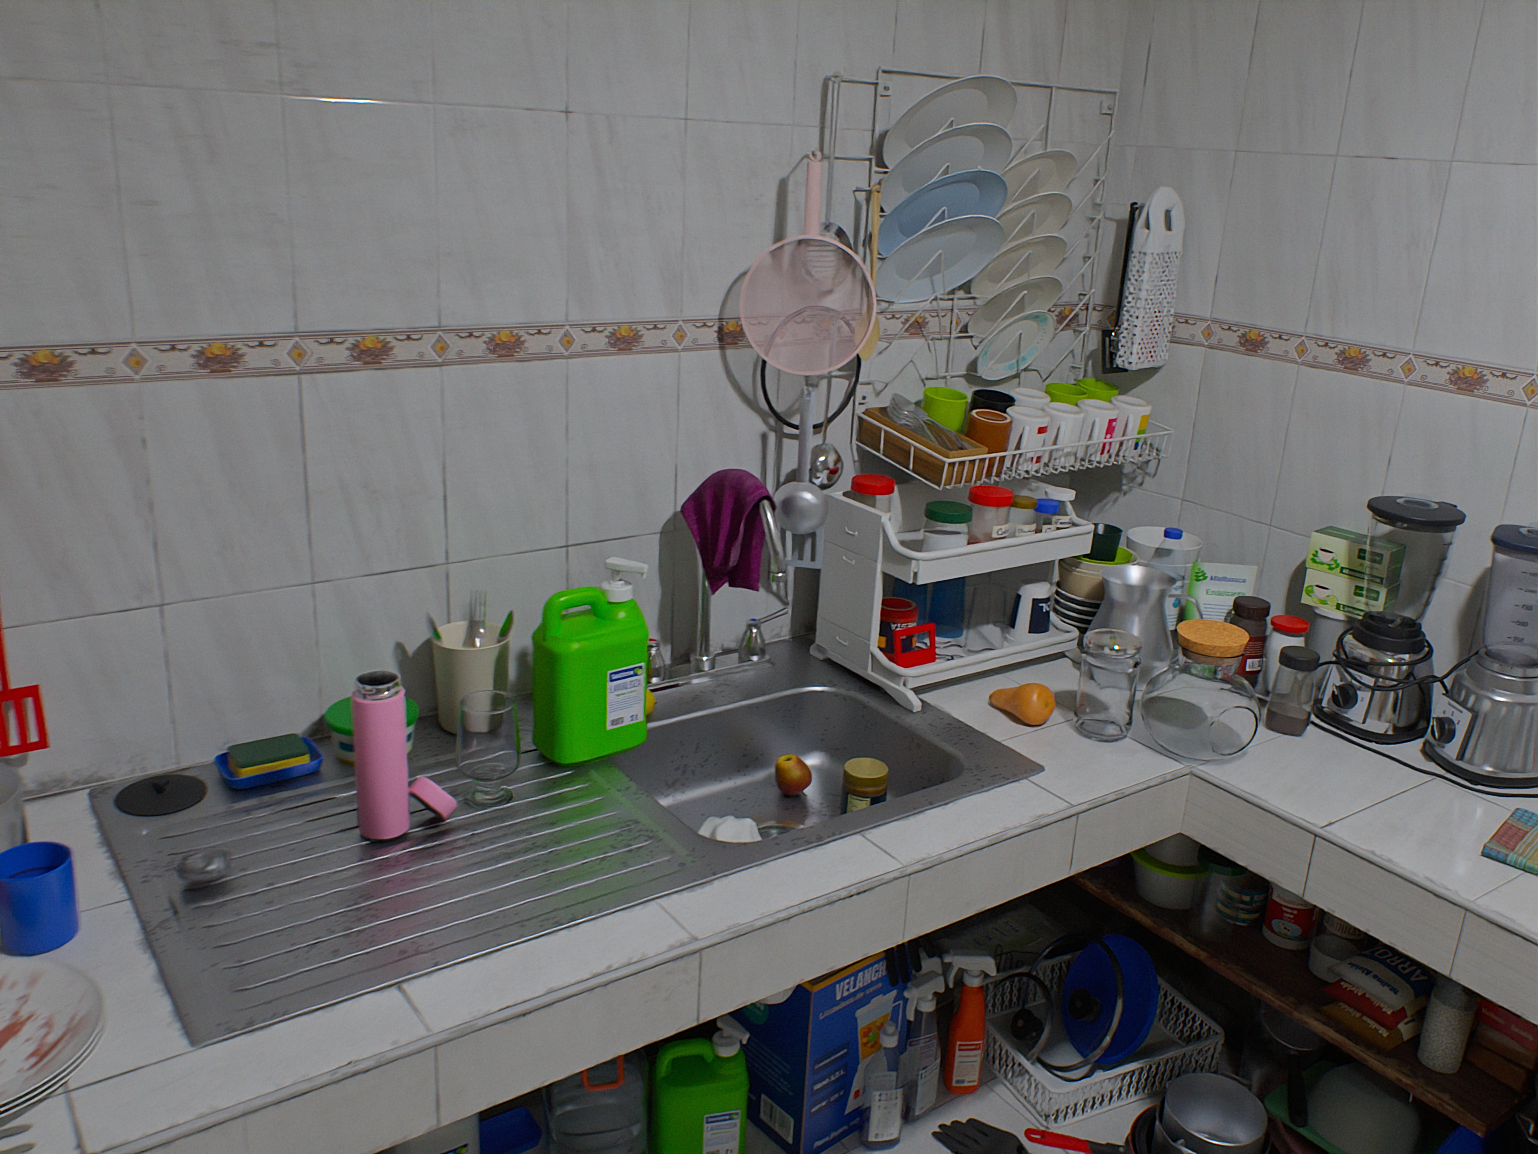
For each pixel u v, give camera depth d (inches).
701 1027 101.19
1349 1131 87.40
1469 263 80.68
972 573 84.29
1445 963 66.32
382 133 68.09
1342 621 91.24
